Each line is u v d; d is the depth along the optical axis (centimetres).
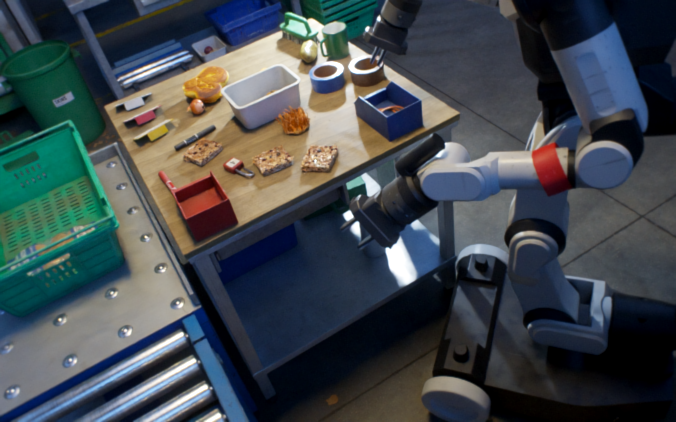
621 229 215.6
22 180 186.2
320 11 340.4
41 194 190.8
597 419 158.5
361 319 207.3
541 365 164.0
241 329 161.1
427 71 320.4
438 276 215.1
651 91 102.3
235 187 147.6
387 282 192.1
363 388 187.5
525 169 92.5
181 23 431.8
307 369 196.4
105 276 159.3
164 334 144.1
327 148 149.3
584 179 86.0
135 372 135.8
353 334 203.3
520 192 131.1
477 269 187.1
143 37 425.7
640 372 155.3
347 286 194.0
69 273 151.8
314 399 187.8
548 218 133.6
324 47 193.9
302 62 189.1
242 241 151.8
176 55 334.0
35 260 141.9
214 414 121.8
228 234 136.3
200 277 209.5
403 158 102.9
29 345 146.0
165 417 124.1
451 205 178.1
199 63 334.3
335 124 159.9
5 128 361.5
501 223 228.6
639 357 153.8
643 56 96.3
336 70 175.0
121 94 307.5
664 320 147.5
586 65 79.9
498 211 233.6
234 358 205.1
